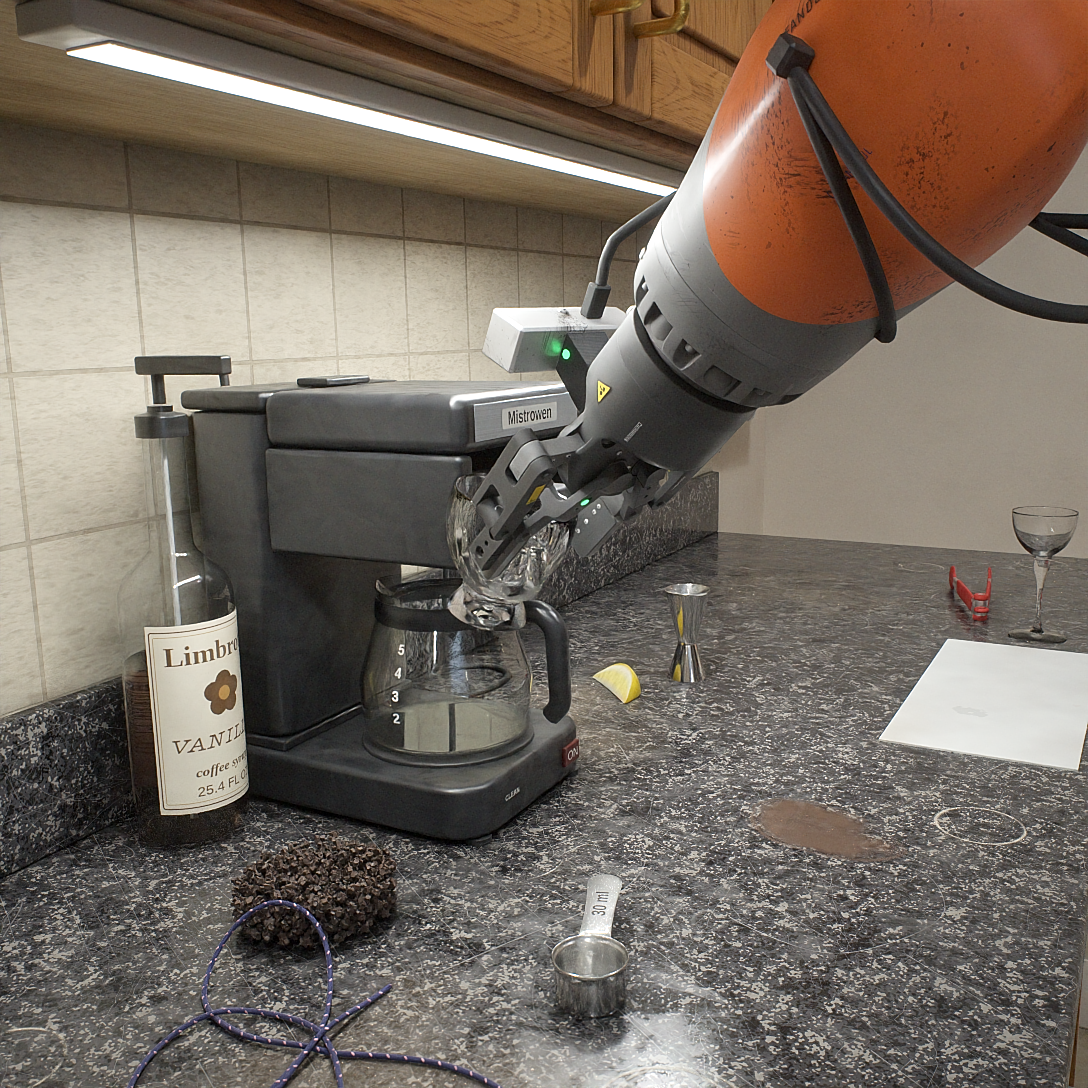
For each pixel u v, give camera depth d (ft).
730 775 2.808
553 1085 1.674
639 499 1.960
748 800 2.660
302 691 2.683
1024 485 6.279
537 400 2.497
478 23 1.883
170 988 1.942
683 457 1.724
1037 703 3.270
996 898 2.189
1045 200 1.353
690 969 1.968
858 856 2.371
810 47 1.252
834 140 1.244
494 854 2.412
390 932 2.108
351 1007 1.877
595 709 3.311
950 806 2.605
